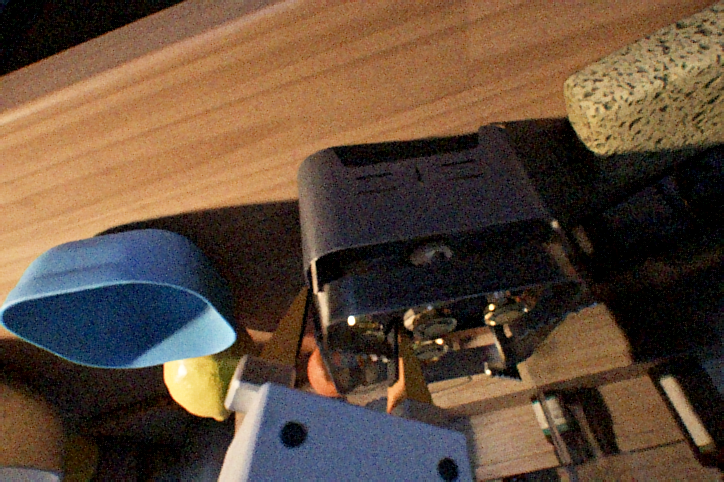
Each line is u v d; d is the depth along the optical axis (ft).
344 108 0.567
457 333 1.409
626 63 0.536
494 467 1.435
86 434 1.605
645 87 0.510
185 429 1.740
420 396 0.481
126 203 0.648
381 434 0.353
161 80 0.491
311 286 0.578
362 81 0.537
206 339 0.842
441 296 0.465
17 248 0.693
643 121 0.553
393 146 0.641
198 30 0.466
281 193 0.687
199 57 0.475
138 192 0.633
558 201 0.843
